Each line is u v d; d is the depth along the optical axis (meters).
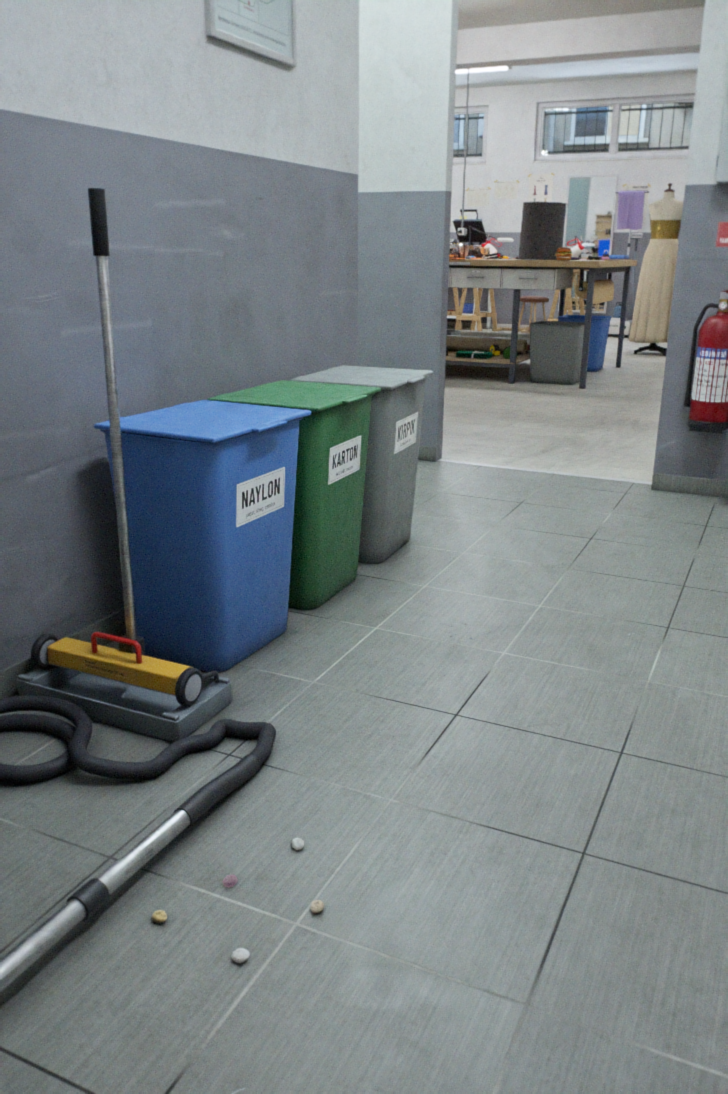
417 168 3.895
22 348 1.868
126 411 2.192
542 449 4.532
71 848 1.477
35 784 1.653
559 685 2.054
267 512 2.119
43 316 1.908
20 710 1.848
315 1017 1.157
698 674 2.115
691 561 2.896
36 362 1.908
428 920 1.327
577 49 7.787
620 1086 1.065
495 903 1.363
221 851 1.474
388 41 3.798
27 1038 1.121
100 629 2.209
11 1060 1.091
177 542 2.002
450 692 2.016
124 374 2.166
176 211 2.257
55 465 2.001
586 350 6.507
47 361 1.936
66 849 1.475
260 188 2.583
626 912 1.347
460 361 6.938
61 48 1.850
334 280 3.070
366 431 2.558
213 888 1.388
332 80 2.868
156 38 2.103
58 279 1.932
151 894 1.374
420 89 3.797
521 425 5.159
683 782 1.681
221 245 2.451
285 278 2.778
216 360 2.505
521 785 1.666
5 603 1.924
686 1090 1.061
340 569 2.573
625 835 1.526
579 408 5.749
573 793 1.643
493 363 6.832
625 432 4.988
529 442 4.696
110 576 2.224
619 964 1.248
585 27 7.713
